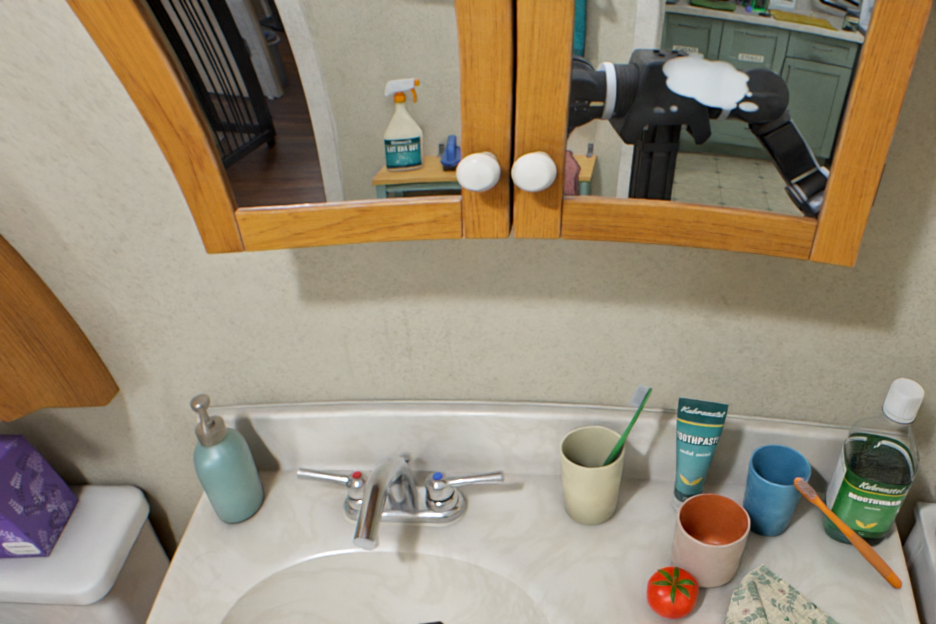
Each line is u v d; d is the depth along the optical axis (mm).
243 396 800
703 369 845
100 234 597
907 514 1072
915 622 882
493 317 762
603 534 889
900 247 710
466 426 864
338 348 766
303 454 869
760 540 919
